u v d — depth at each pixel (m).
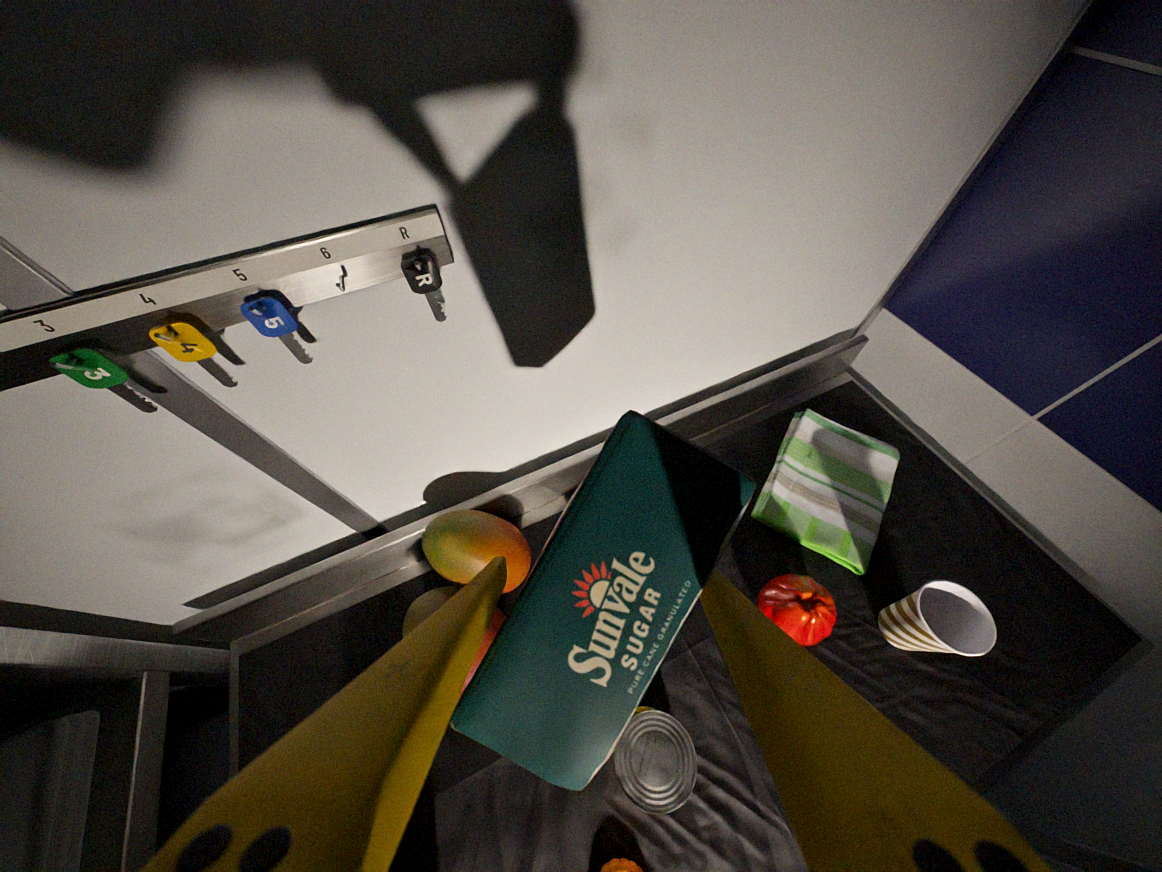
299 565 0.510
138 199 0.200
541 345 0.402
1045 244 0.476
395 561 0.532
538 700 0.093
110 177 0.190
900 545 0.559
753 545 0.563
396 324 0.315
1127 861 0.656
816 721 0.059
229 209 0.219
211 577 0.451
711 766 0.431
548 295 0.359
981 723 0.447
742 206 0.379
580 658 0.093
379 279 0.273
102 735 0.406
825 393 0.711
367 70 0.201
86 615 0.409
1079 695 0.460
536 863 0.392
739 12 0.254
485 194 0.271
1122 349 0.452
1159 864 0.619
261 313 0.239
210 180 0.207
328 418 0.355
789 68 0.296
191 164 0.199
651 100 0.271
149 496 0.335
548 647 0.093
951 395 0.638
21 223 0.189
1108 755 0.628
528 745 0.092
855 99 0.342
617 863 0.386
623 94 0.261
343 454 0.396
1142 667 0.546
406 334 0.326
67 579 0.363
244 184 0.214
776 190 0.382
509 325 0.365
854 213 0.460
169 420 0.293
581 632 0.093
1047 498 0.573
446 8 0.197
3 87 0.159
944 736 0.441
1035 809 0.787
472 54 0.214
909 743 0.055
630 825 0.406
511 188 0.275
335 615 0.521
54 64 0.160
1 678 0.343
